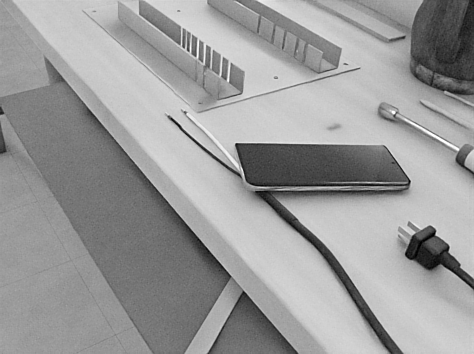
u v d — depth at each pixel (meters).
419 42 0.673
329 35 0.798
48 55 0.730
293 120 0.596
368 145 0.553
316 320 0.384
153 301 1.199
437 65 0.665
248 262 0.424
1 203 1.696
